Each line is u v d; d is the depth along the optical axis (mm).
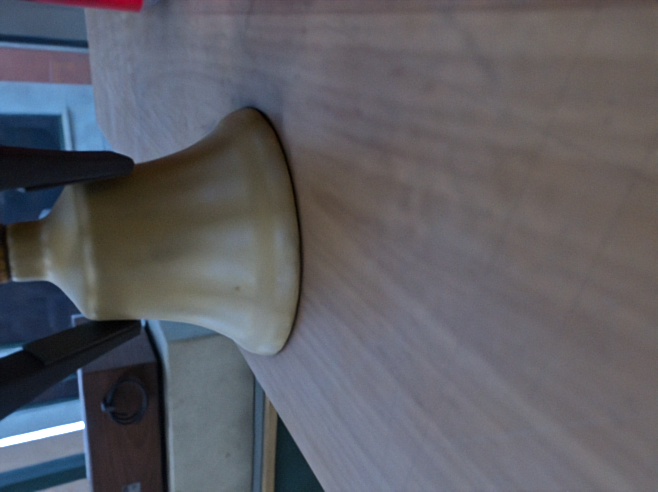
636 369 67
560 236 74
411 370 110
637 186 64
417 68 99
